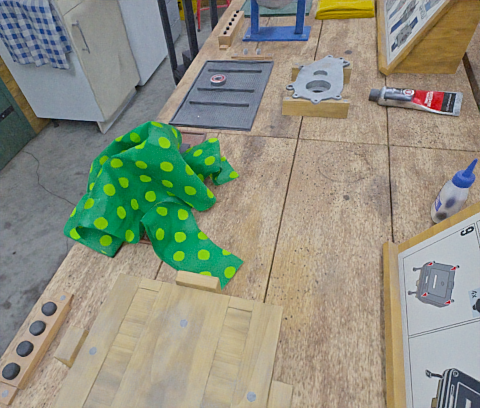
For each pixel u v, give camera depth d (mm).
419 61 659
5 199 1961
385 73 675
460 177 393
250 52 811
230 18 912
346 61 673
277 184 529
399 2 770
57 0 1637
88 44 1893
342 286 406
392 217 463
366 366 347
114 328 359
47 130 2385
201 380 315
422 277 354
